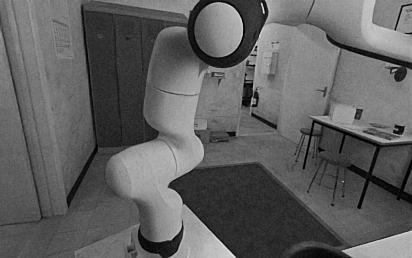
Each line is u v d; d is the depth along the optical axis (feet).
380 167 8.319
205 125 11.012
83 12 8.037
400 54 1.159
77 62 7.168
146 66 8.797
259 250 5.045
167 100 1.265
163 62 1.190
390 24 7.839
